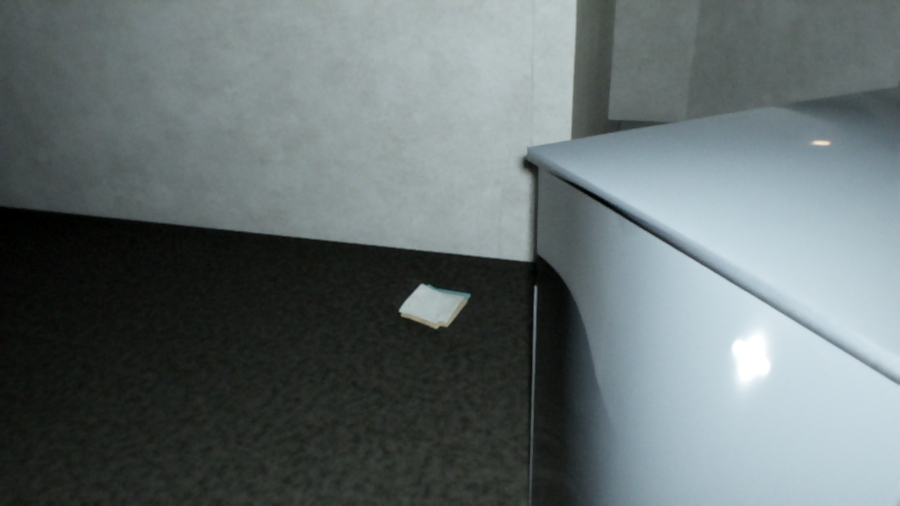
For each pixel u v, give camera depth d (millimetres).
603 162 656
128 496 1183
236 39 1942
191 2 1929
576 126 1868
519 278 1900
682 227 500
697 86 3256
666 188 579
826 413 401
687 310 520
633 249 577
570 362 756
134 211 2471
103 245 2288
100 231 2414
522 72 1705
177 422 1375
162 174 2324
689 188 577
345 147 2006
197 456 1276
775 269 429
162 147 2259
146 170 2341
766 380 448
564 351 766
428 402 1399
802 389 417
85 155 2411
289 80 1952
